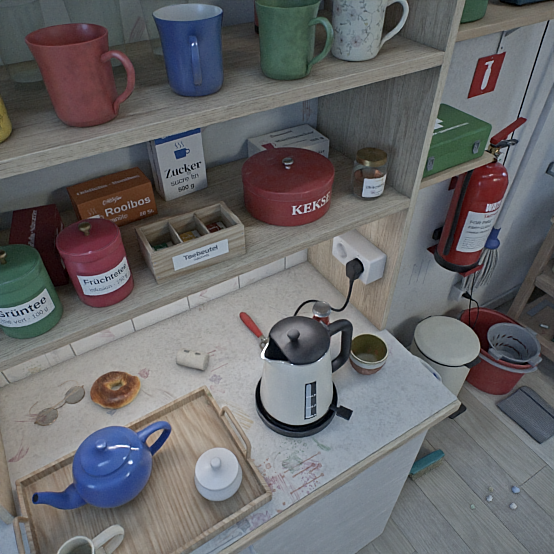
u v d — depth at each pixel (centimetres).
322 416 95.8
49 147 49.4
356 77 64.8
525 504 171.0
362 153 85.9
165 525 83.2
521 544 161.3
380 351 107.1
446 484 176.8
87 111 51.3
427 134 80.3
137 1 73.4
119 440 81.9
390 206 87.5
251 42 75.5
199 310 122.8
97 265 63.6
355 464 91.7
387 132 88.1
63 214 87.0
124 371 108.7
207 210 78.1
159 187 89.5
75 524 83.5
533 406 199.4
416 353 184.8
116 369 109.1
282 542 102.8
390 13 77.2
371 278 104.7
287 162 82.4
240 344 114.1
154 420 98.5
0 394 104.5
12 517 83.4
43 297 62.7
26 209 76.0
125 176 83.3
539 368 215.3
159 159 83.6
